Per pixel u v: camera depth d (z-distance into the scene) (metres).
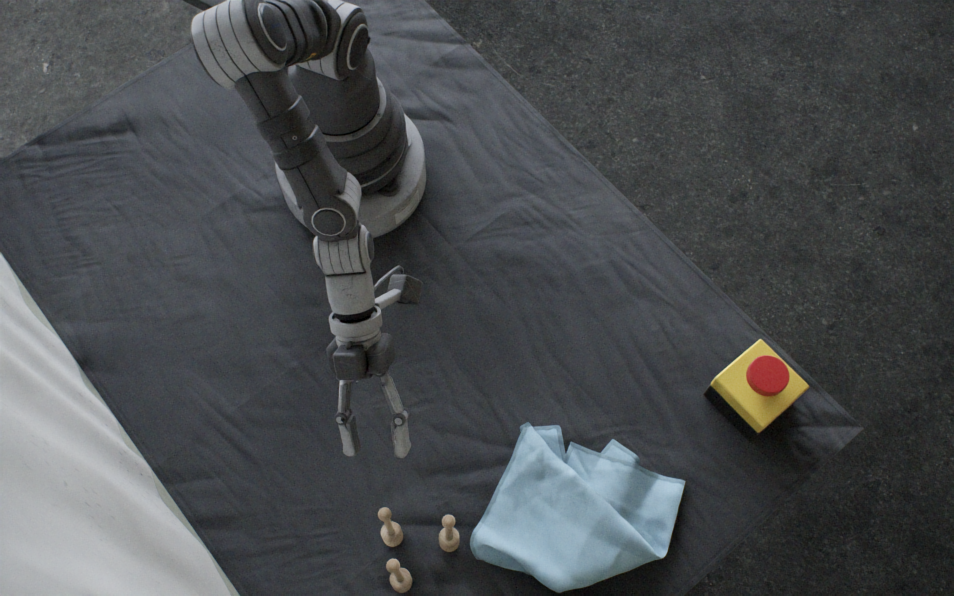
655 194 2.106
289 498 0.968
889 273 2.028
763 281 2.020
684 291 1.063
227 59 0.688
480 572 0.938
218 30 0.683
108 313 1.051
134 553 0.646
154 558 0.697
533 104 2.204
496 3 2.324
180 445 0.990
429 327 1.045
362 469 0.980
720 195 2.105
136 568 0.617
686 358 1.030
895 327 1.977
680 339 1.039
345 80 0.909
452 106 1.164
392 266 1.075
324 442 0.992
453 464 0.982
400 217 1.080
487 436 0.994
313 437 0.994
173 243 1.087
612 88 2.222
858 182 2.119
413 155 1.081
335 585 0.933
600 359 1.030
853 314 1.989
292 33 0.758
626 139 2.165
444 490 0.971
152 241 1.088
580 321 1.048
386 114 0.979
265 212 1.103
